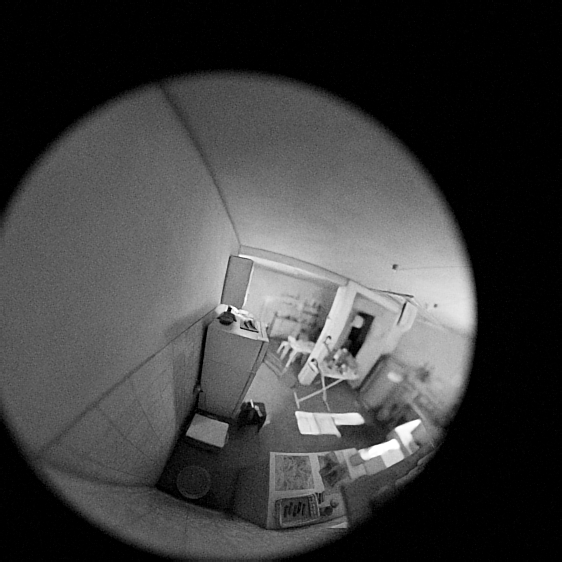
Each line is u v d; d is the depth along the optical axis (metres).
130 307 0.315
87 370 0.190
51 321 0.106
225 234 0.993
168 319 0.545
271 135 0.159
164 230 0.346
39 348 0.081
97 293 0.201
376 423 1.077
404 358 1.214
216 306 1.422
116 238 0.202
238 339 1.044
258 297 4.594
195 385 1.317
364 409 1.474
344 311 1.727
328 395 2.004
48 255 0.077
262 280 4.380
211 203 0.564
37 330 0.079
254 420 1.344
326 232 0.686
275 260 1.801
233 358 1.113
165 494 0.392
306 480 0.334
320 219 0.570
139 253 0.288
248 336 1.041
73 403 0.138
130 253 0.259
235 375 1.172
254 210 0.740
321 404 1.785
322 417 1.501
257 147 0.225
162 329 0.514
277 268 3.313
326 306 4.089
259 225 0.983
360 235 0.493
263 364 2.890
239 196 0.600
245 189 0.517
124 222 0.202
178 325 0.656
